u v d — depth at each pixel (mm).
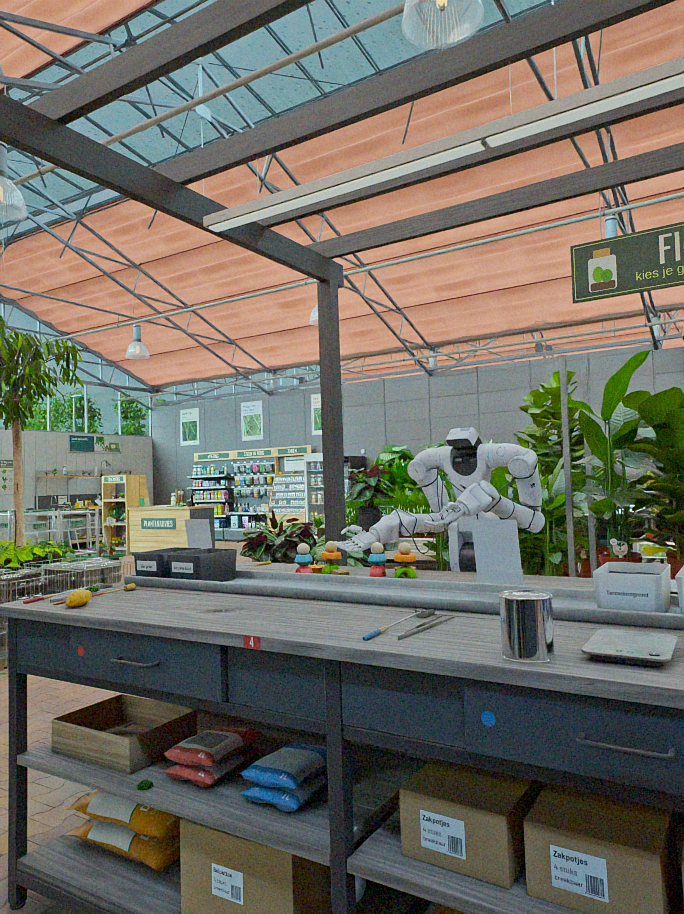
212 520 12290
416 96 2477
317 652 1439
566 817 1302
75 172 2670
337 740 1442
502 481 6119
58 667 1968
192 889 1734
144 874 1939
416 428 13078
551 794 1395
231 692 1611
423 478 2902
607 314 11246
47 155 2532
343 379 13966
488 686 1249
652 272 3205
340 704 1442
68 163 2599
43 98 2602
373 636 1468
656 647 1239
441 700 1320
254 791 1673
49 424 14696
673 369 10681
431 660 1296
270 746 2047
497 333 12266
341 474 4152
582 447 7622
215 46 2165
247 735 1911
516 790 1416
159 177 3000
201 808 1673
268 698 1551
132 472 16487
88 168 2676
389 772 1838
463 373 12575
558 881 1259
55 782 2913
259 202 2833
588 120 2747
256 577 2417
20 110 2440
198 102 4903
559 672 1172
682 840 1468
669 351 10717
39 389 6442
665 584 1571
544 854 1274
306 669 1495
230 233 3395
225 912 1679
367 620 1656
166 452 16790
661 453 3254
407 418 13188
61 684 4374
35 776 2983
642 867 1184
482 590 1961
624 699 1111
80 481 15212
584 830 1254
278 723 1534
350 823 1452
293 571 2628
